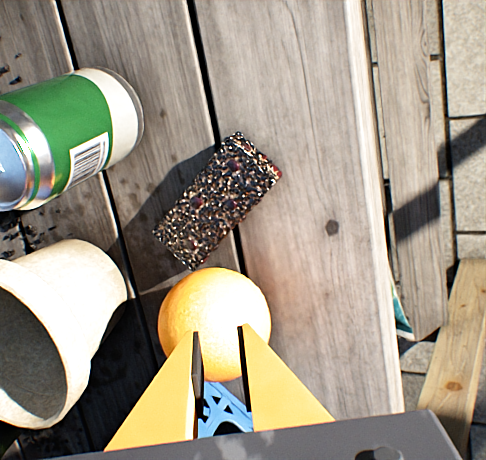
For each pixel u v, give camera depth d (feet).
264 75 1.312
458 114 4.068
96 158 1.307
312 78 1.272
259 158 1.368
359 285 1.415
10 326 1.722
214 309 1.356
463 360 3.387
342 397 1.561
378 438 0.443
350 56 1.224
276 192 1.410
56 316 1.399
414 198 3.482
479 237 4.342
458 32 3.882
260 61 1.303
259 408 0.595
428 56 3.188
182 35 1.354
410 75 3.233
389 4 3.141
